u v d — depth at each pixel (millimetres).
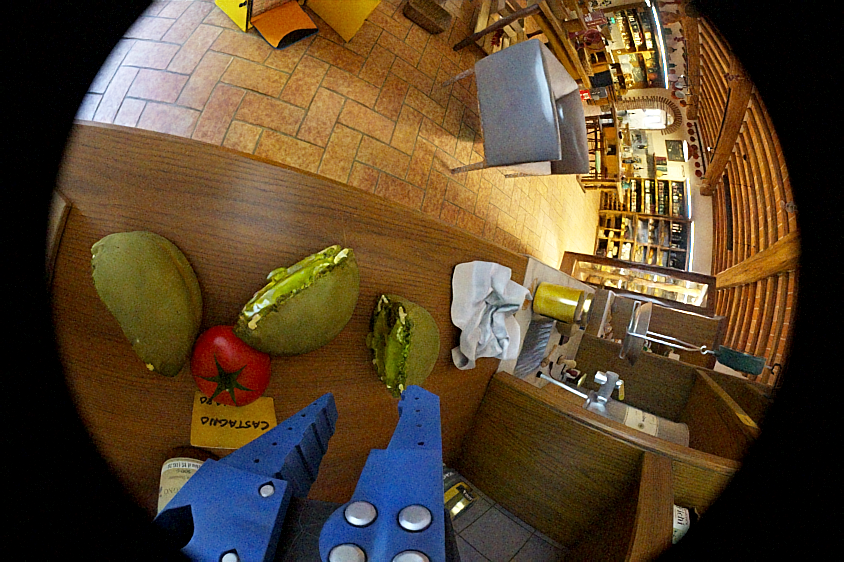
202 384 86
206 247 112
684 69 2040
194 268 108
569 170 1318
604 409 307
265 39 570
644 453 143
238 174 118
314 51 741
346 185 173
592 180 2975
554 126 820
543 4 624
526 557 142
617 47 2923
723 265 1859
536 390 318
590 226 4092
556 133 827
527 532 197
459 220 1529
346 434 204
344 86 892
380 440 236
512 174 1730
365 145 1039
